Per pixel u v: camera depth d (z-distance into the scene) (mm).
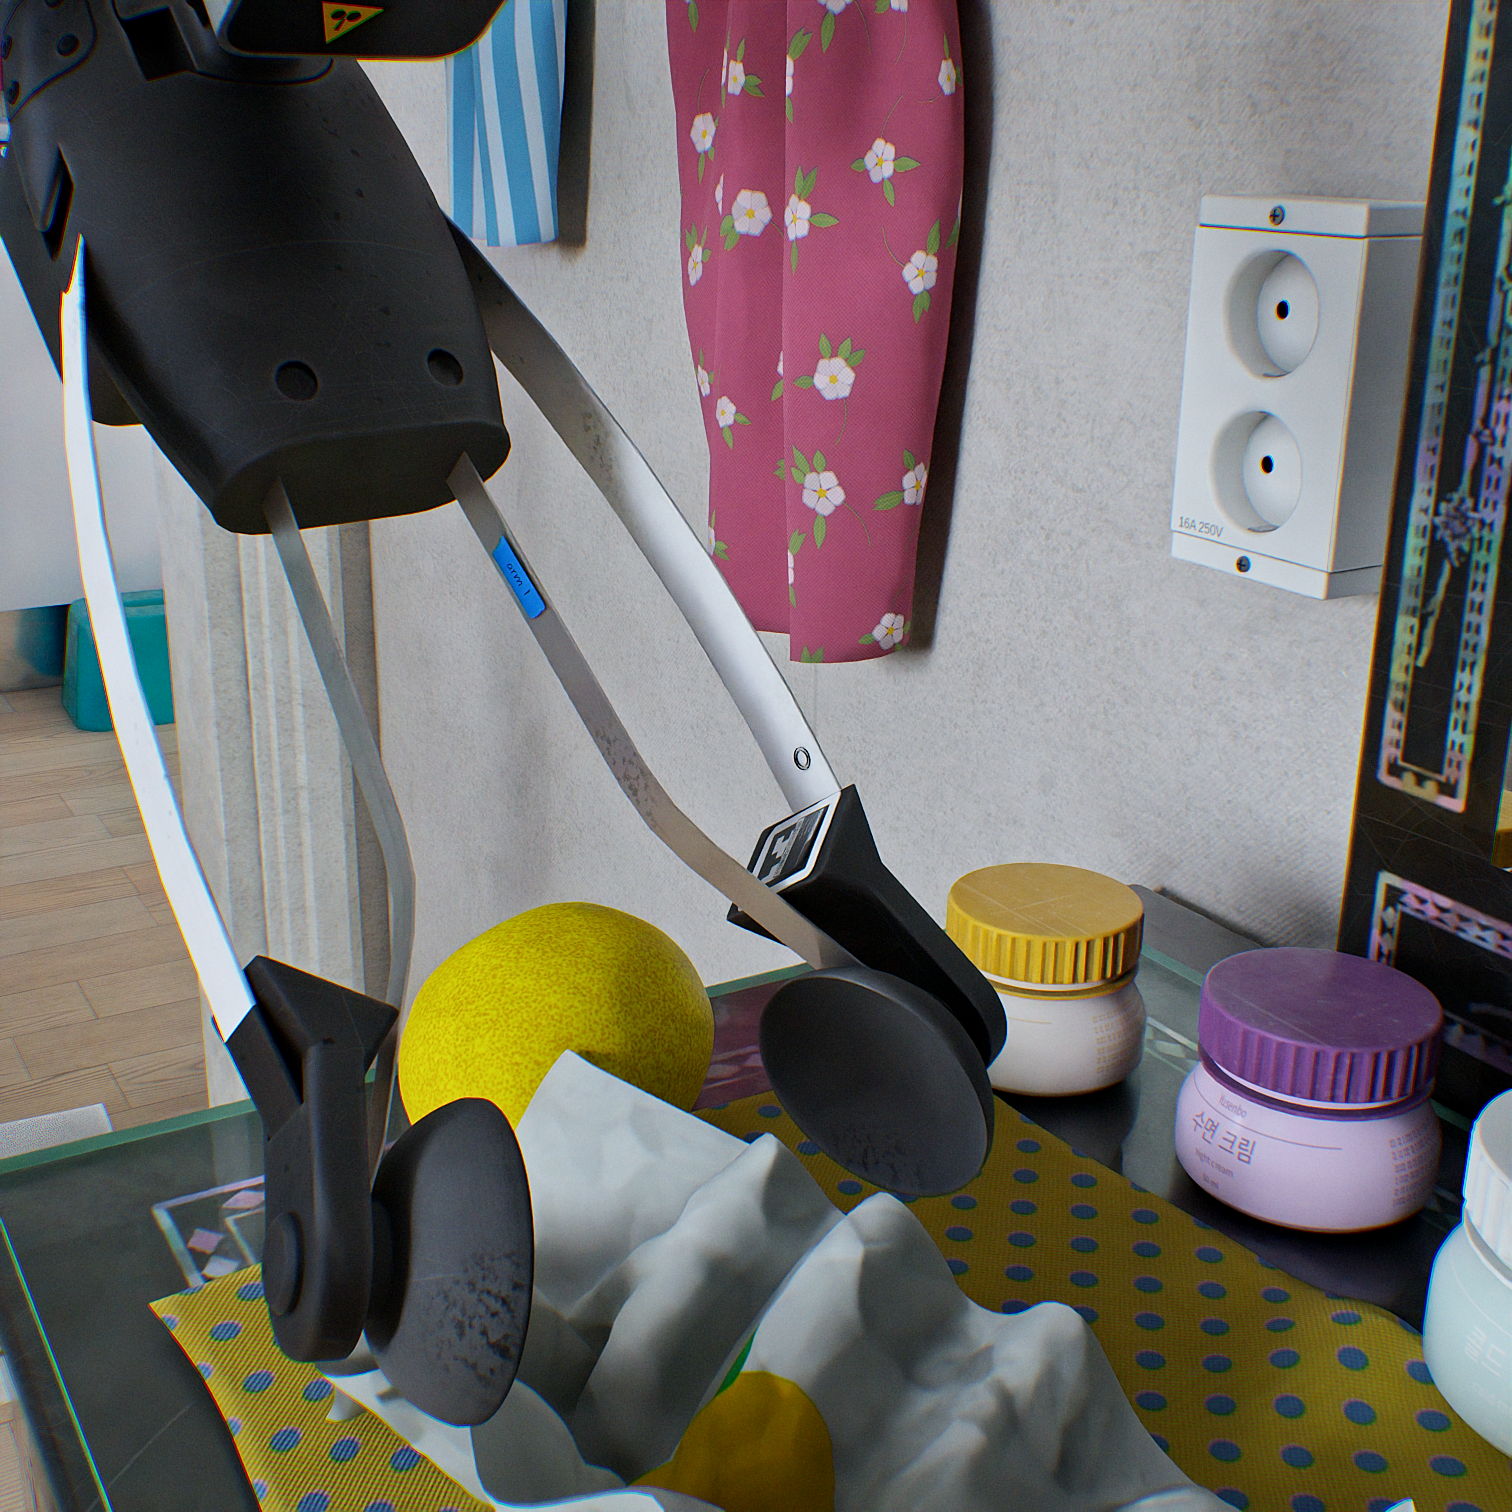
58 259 282
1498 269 499
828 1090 295
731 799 1024
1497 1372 398
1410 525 536
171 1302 449
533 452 1182
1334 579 588
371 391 282
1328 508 581
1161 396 691
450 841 1419
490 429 295
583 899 1219
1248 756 680
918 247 745
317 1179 223
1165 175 672
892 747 880
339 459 282
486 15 275
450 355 293
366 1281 220
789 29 740
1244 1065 484
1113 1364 433
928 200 740
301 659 1453
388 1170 235
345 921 1533
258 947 1519
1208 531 626
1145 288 690
